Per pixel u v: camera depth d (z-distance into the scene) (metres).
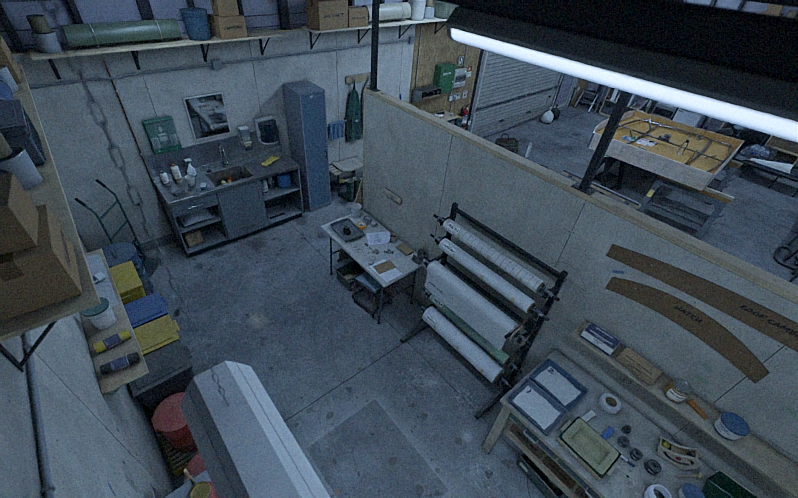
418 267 4.032
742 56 0.646
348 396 3.660
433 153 3.449
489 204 3.162
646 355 2.586
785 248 5.919
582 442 2.560
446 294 3.408
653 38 0.729
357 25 4.935
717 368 2.265
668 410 2.614
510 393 2.813
